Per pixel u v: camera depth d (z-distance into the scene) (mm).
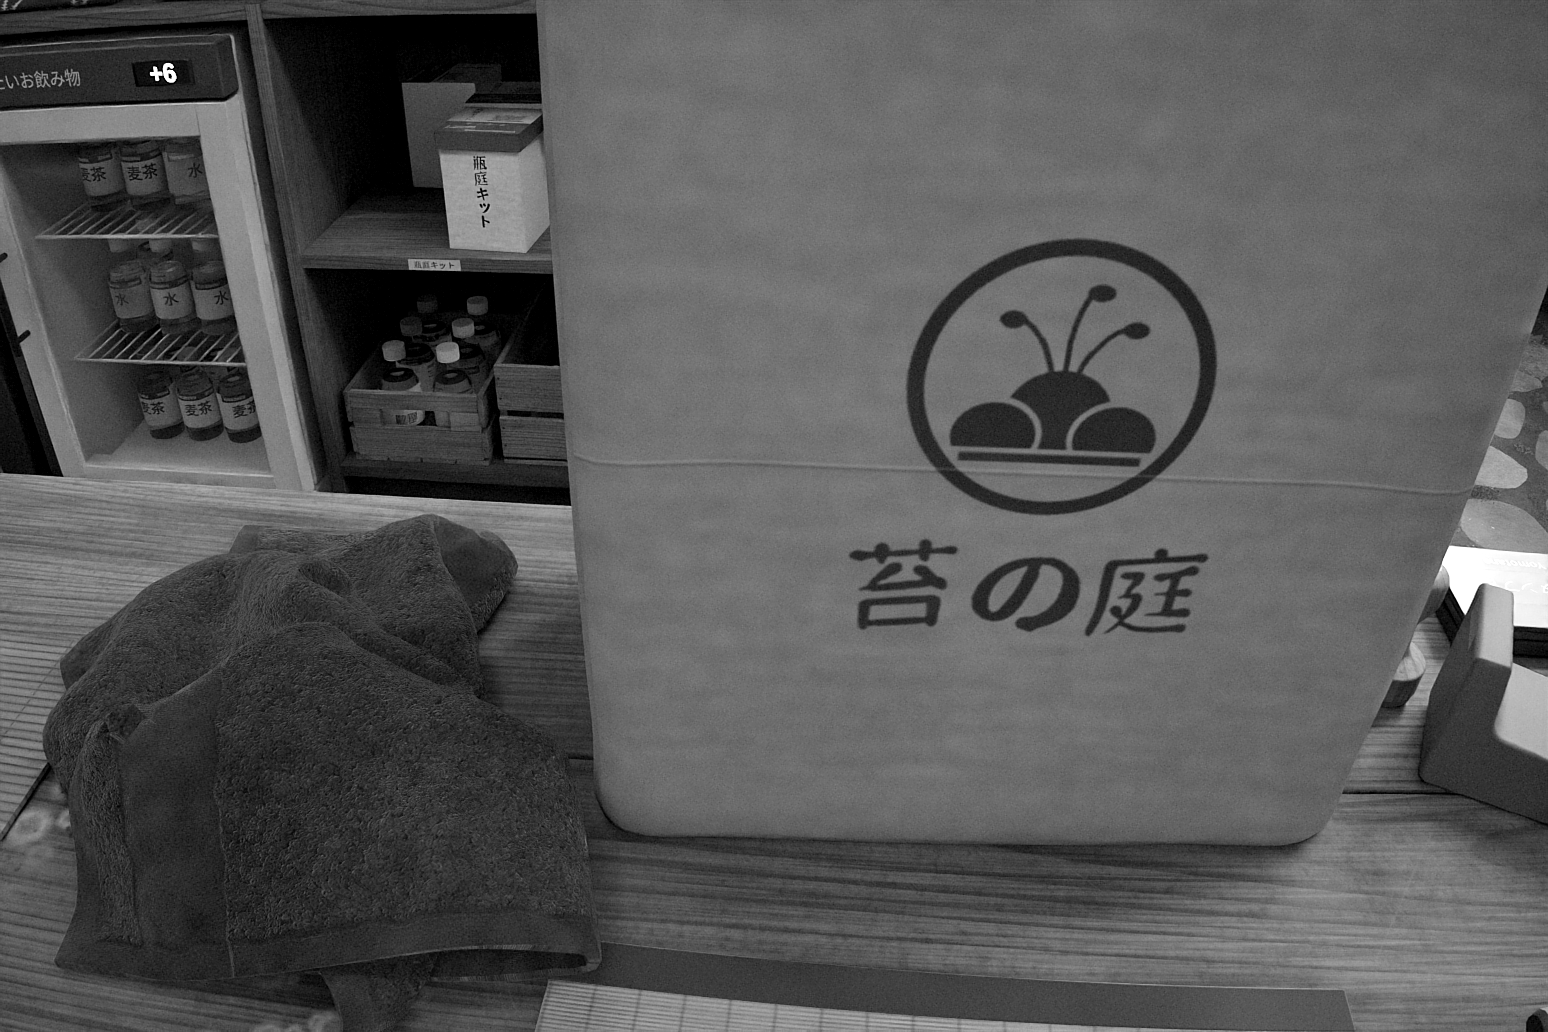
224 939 350
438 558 496
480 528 571
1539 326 2852
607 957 368
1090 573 344
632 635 360
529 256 1592
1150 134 270
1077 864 408
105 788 367
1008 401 313
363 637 438
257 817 360
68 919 371
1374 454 318
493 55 1893
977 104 268
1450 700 421
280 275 1649
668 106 270
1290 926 383
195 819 361
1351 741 380
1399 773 443
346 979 341
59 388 1709
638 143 274
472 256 1591
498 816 370
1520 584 517
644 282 295
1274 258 286
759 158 278
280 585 446
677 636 361
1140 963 373
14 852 392
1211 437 317
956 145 274
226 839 359
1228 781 394
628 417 316
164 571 536
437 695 398
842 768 393
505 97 1651
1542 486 2192
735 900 394
